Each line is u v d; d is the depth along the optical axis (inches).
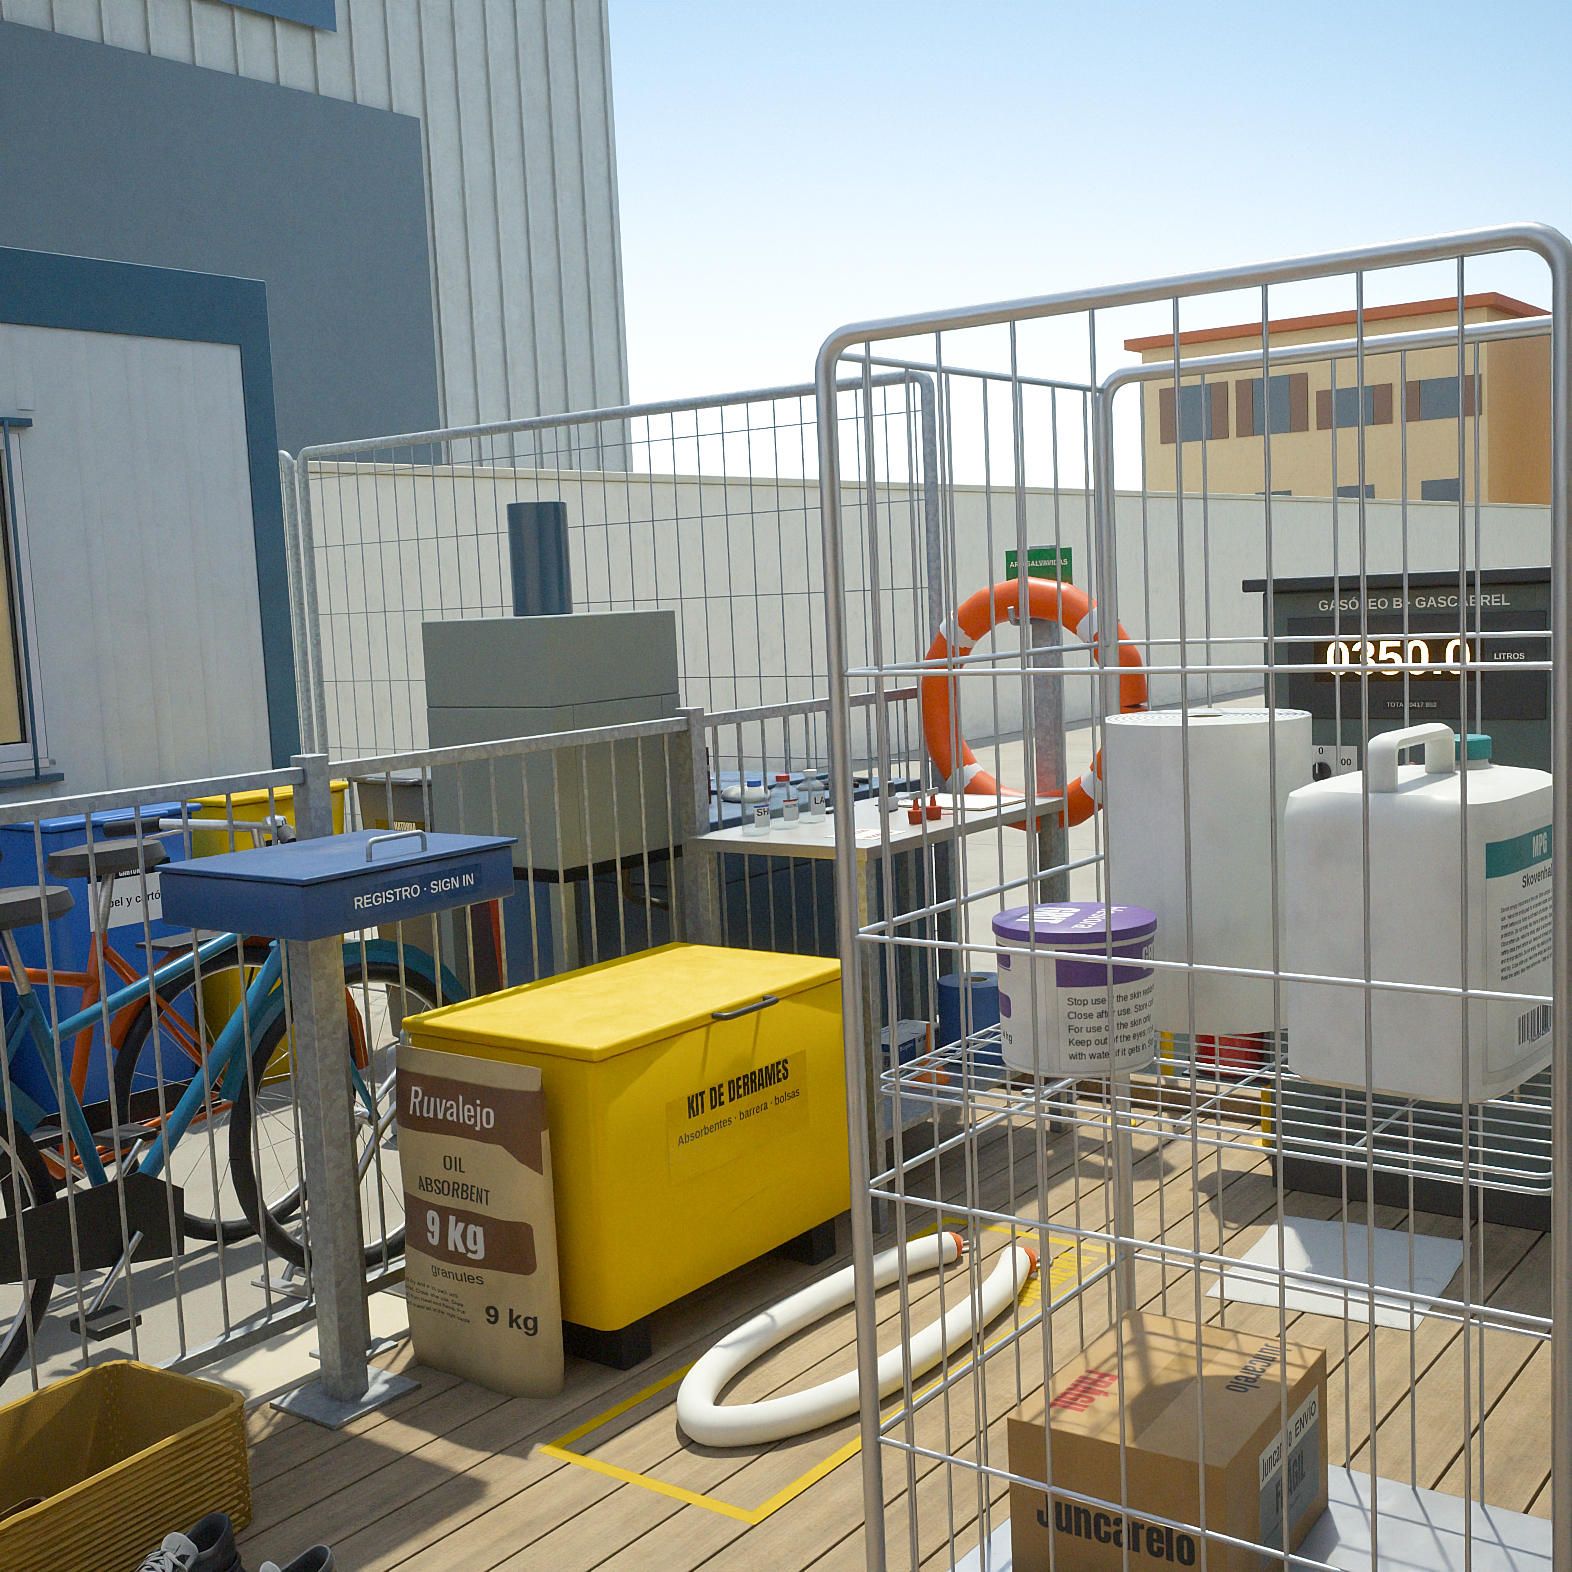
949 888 203.10
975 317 74.16
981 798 181.17
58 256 216.03
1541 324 86.20
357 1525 111.37
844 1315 140.02
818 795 170.46
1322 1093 160.41
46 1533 99.73
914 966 192.08
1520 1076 75.51
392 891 117.37
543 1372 127.47
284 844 128.17
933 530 203.56
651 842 167.75
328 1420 125.11
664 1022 132.34
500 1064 127.86
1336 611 93.99
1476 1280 141.12
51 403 216.34
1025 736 75.35
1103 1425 87.19
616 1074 128.19
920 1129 186.79
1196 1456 83.71
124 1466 103.65
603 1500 113.05
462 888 122.27
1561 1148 64.06
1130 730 87.99
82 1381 116.13
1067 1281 144.72
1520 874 74.63
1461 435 63.64
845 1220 161.19
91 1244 131.64
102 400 221.71
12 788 213.74
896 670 78.86
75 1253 118.54
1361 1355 128.72
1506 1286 139.69
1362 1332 132.56
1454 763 79.92
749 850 160.10
